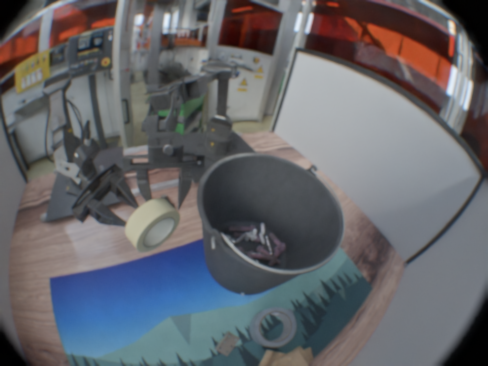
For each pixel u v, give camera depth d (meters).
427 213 0.416
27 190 0.417
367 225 0.672
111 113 1.792
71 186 0.492
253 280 0.271
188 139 0.878
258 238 0.510
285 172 0.439
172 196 0.618
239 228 0.537
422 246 0.431
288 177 0.442
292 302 0.401
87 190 0.254
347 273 0.481
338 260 0.520
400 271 0.479
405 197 0.520
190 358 0.252
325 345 0.292
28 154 1.201
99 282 0.329
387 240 0.614
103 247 0.409
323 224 0.362
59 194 0.456
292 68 0.881
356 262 0.517
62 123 0.255
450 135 0.261
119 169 0.334
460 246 0.160
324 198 0.372
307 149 0.990
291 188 0.452
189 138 0.887
